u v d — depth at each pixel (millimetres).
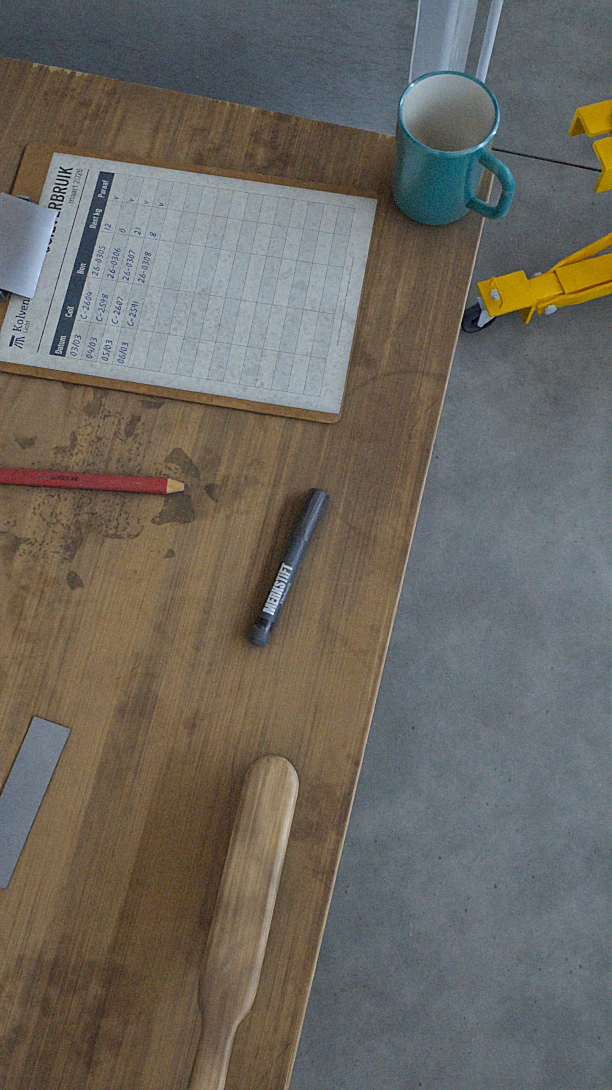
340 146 818
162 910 647
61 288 777
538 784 1493
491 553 1597
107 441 743
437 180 733
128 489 725
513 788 1491
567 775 1496
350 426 745
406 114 743
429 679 1539
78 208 798
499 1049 1389
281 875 653
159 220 794
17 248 777
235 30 984
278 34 975
